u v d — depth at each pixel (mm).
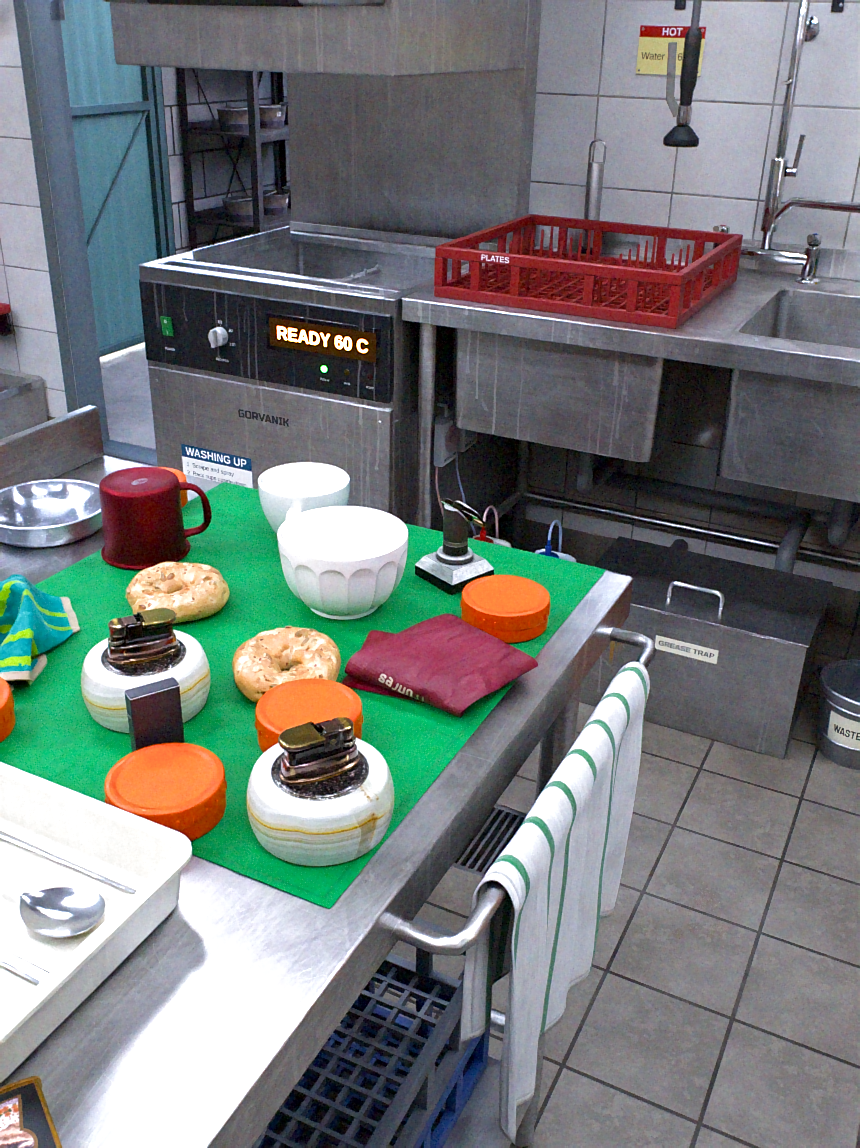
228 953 644
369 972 679
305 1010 609
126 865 692
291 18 2022
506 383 2240
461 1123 1313
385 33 1953
